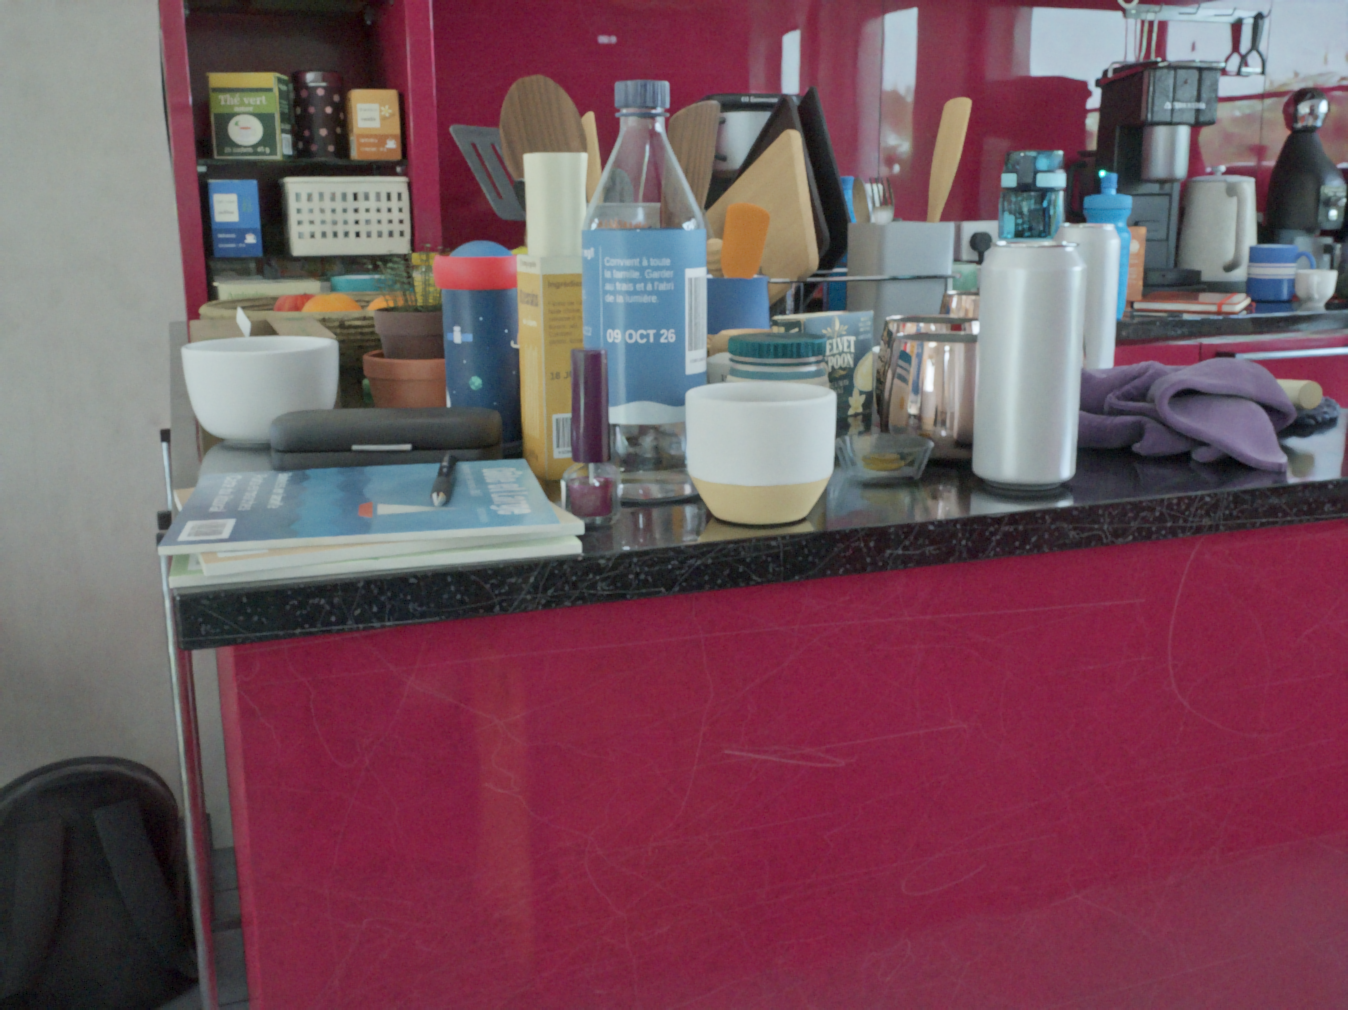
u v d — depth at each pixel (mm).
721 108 2043
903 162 2502
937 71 2488
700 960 825
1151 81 2342
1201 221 2570
